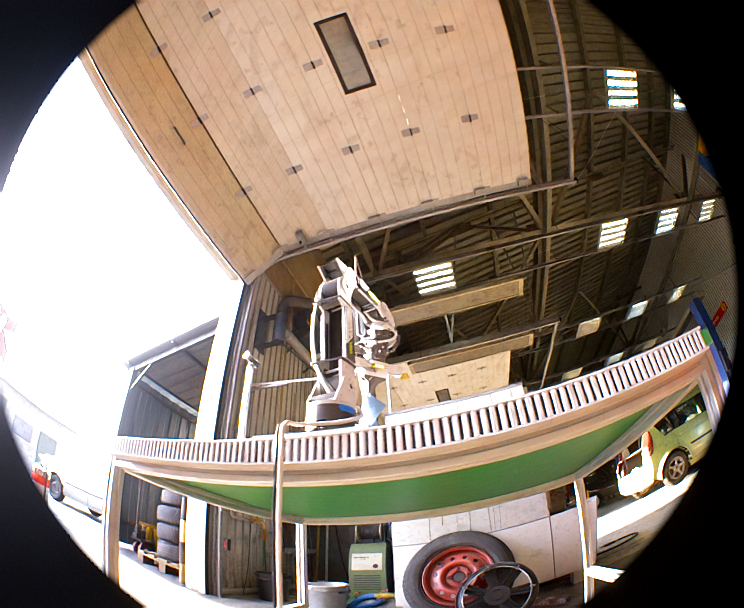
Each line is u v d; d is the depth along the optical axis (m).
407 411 2.116
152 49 1.681
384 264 6.629
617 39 3.471
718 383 0.283
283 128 2.481
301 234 3.265
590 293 9.298
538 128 3.771
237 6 1.600
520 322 9.248
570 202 6.541
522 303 8.624
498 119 2.432
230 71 2.031
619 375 0.360
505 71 2.089
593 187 6.303
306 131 2.519
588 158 5.616
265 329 3.557
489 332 9.178
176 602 1.020
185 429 4.212
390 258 6.616
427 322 8.157
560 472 0.935
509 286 3.733
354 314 2.989
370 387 0.996
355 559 2.157
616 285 9.490
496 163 2.763
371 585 1.955
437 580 1.201
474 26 1.805
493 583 1.048
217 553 1.728
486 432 0.389
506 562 1.130
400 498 0.850
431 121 2.477
